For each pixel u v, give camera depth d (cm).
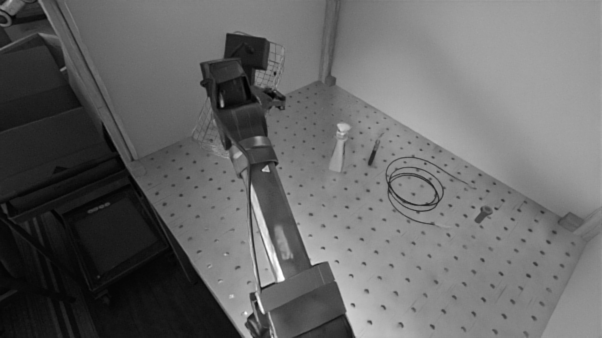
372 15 111.2
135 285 164.1
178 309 156.7
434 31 97.4
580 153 83.3
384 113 128.2
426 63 104.3
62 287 160.9
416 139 117.4
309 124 120.5
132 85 87.4
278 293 31.4
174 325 151.5
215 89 39.7
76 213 173.3
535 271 81.6
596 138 79.2
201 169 100.9
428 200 96.7
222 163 103.3
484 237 88.2
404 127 122.3
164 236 156.6
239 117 37.6
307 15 116.8
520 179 98.7
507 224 91.8
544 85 82.3
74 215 172.3
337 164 101.1
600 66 72.4
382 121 124.3
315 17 120.2
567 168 87.3
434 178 103.5
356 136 116.8
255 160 35.6
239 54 48.4
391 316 71.7
